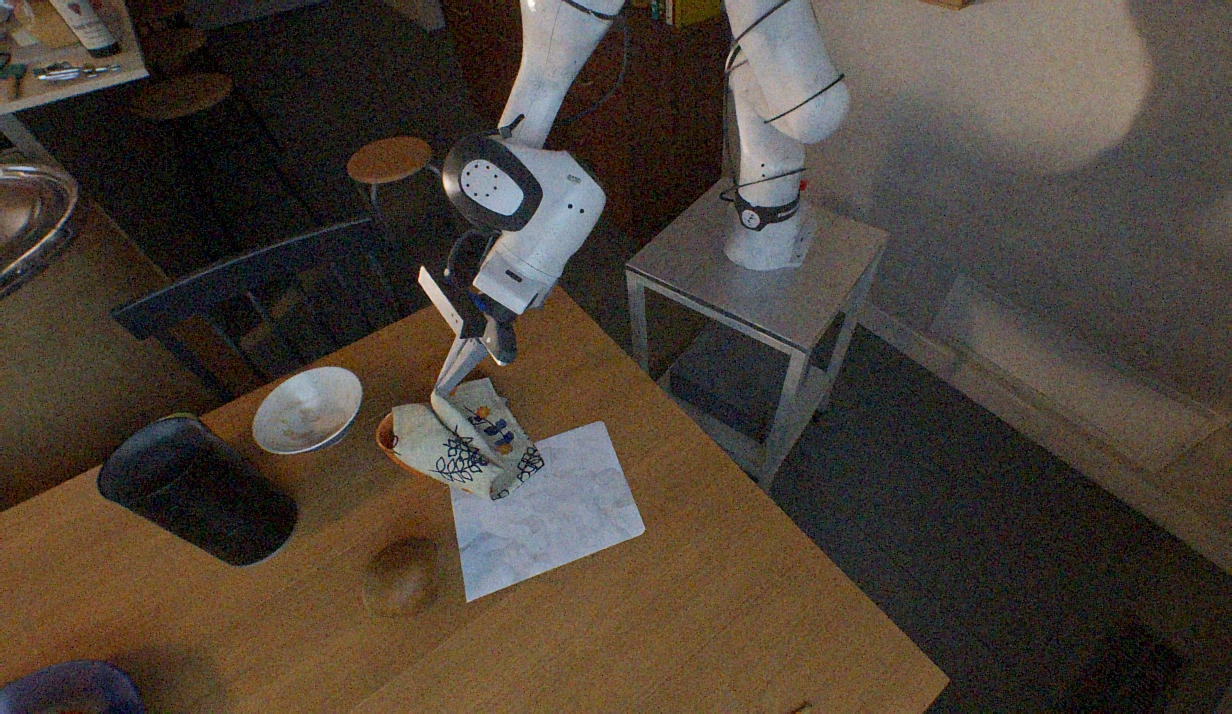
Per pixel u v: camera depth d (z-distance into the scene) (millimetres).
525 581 657
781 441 1171
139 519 740
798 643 597
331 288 2175
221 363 1326
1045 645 1221
